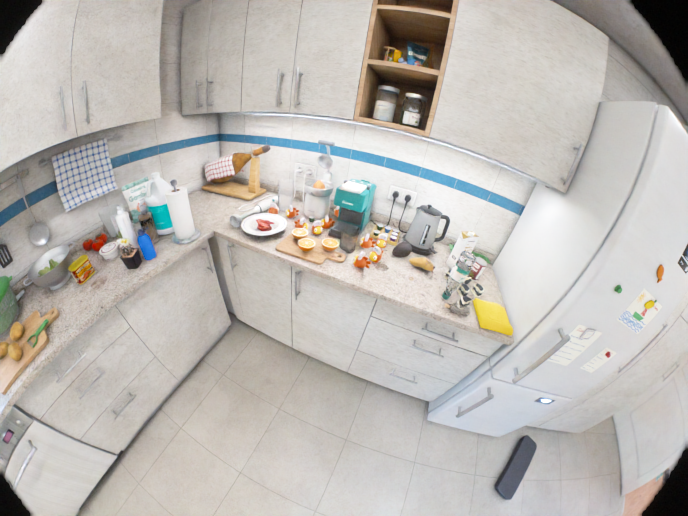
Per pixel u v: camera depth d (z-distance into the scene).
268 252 0.913
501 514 0.611
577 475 0.629
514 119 0.525
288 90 0.763
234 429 0.999
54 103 0.253
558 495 0.571
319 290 0.976
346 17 0.521
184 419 0.960
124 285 0.619
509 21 0.333
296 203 1.356
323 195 1.112
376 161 1.115
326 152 1.188
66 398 0.379
